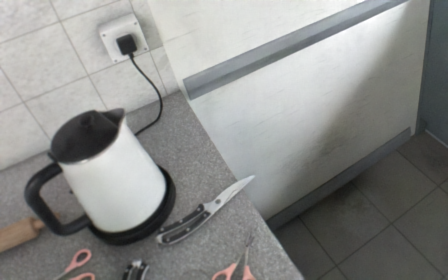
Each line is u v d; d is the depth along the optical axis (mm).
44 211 554
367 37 1390
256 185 1400
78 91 840
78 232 673
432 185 1724
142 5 846
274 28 1116
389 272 1415
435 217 1591
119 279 599
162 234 662
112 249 645
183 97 983
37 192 537
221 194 727
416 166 1819
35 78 768
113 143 586
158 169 721
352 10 1252
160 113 919
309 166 1548
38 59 756
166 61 946
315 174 1602
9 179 779
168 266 618
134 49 810
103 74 860
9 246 628
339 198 1707
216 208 702
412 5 1466
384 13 1386
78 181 571
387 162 1853
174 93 999
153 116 930
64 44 777
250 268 612
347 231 1572
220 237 661
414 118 1908
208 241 655
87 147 564
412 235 1533
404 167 1820
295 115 1349
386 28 1433
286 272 603
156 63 931
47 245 649
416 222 1580
